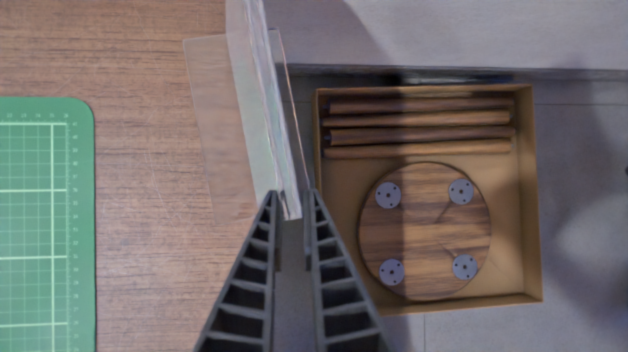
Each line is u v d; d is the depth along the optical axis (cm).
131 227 39.1
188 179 39.7
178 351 39.4
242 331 13.4
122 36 39.2
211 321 12.6
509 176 115.0
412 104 109.3
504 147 111.5
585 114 118.1
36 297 37.9
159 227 39.3
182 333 39.4
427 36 81.7
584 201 117.7
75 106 38.4
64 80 38.6
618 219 118.8
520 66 104.3
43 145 38.1
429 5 67.2
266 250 15.5
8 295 37.6
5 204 37.7
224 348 12.3
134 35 39.3
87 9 38.9
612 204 118.6
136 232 39.1
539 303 107.9
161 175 39.4
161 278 39.3
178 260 39.5
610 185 118.6
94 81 38.9
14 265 37.7
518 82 116.1
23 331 37.7
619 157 119.0
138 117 39.3
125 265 39.0
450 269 110.3
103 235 38.8
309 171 109.5
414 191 109.5
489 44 87.0
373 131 108.1
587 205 117.8
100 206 38.8
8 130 37.8
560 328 116.4
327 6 67.1
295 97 109.4
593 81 118.3
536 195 108.4
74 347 38.2
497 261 114.3
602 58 98.1
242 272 15.0
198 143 39.8
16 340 37.6
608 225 118.4
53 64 38.5
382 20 73.3
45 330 37.9
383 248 108.5
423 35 81.2
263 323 13.0
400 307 108.8
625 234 118.9
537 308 115.8
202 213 39.8
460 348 113.2
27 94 38.2
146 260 39.2
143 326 39.1
